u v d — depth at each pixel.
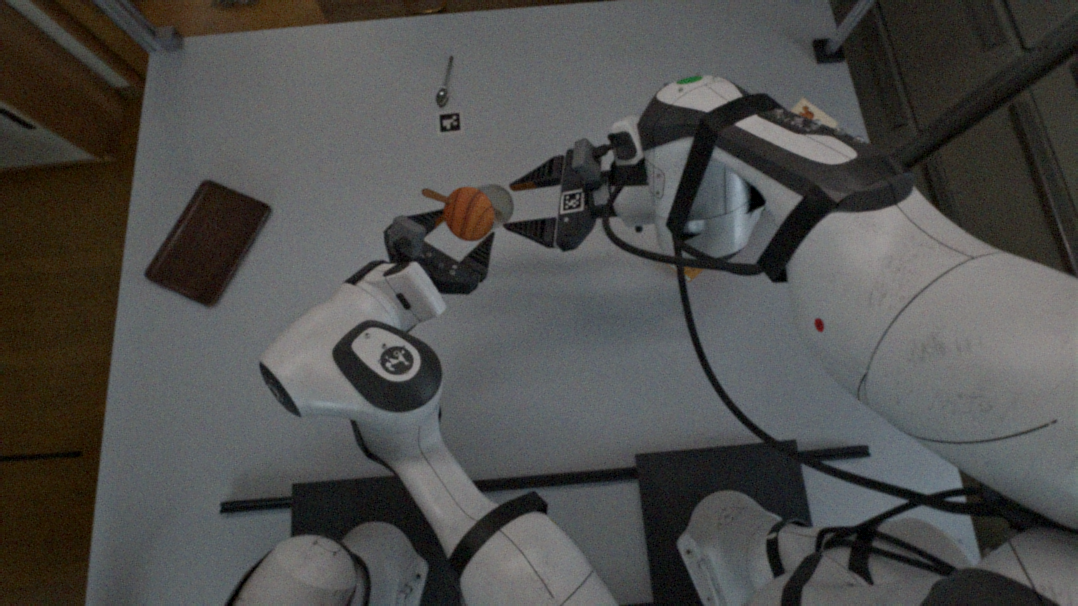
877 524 0.507
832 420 0.870
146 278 0.929
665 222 0.463
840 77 1.036
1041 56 1.134
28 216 1.850
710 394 0.883
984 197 1.319
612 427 0.872
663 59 1.050
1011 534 0.239
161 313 0.931
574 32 1.069
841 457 0.836
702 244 0.452
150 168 1.004
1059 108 1.109
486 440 0.869
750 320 0.914
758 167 0.320
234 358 0.909
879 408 0.261
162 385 0.898
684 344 0.905
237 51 1.069
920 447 0.857
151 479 0.859
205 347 0.914
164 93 1.046
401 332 0.485
